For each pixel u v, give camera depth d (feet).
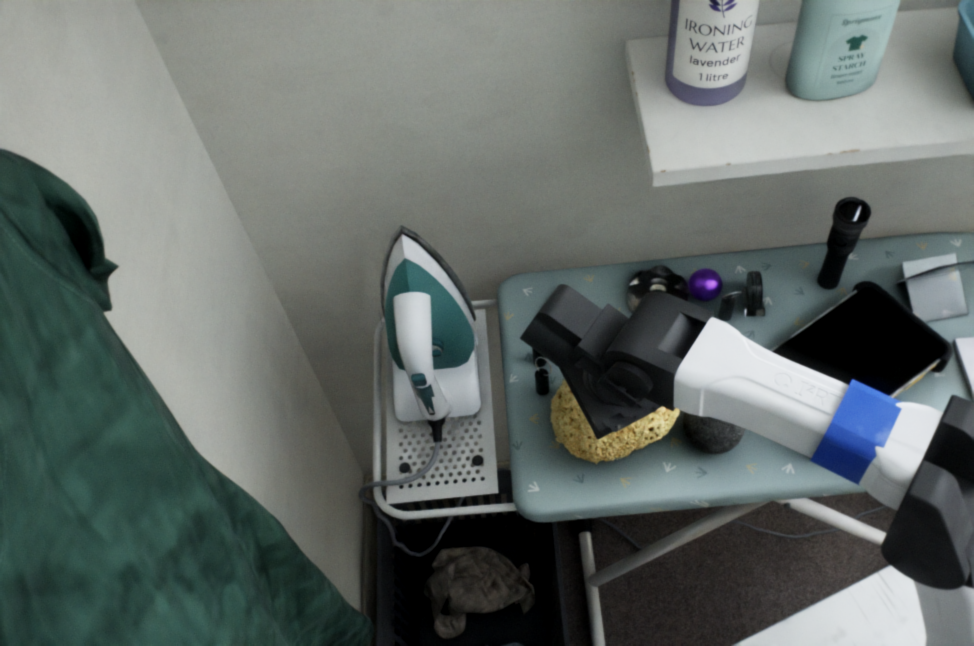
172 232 3.154
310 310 4.498
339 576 5.089
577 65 3.367
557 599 5.530
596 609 6.087
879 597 3.412
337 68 3.304
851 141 2.946
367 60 3.284
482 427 3.875
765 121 3.020
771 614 6.077
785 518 6.416
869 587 3.434
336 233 4.040
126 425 1.954
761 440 3.670
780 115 3.029
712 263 4.148
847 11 2.753
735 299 3.871
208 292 3.448
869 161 2.971
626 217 4.085
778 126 3.004
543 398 3.844
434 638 6.146
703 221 4.146
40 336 1.693
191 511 2.224
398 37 3.212
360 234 4.056
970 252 4.073
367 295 4.428
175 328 3.093
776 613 6.078
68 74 2.501
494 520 6.566
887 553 2.346
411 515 3.694
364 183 3.794
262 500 3.847
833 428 2.209
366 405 5.298
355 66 3.302
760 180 3.948
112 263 2.013
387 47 3.244
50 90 2.391
